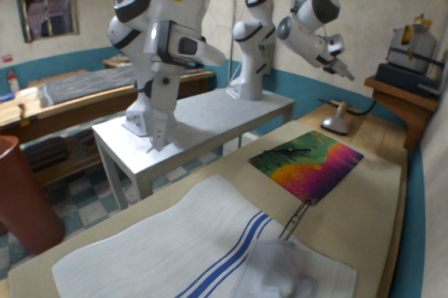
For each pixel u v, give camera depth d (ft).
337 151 2.213
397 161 2.214
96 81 5.047
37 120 3.532
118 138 2.128
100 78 5.328
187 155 2.083
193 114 2.764
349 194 1.626
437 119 1.648
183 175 6.100
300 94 4.854
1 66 6.942
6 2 5.824
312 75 4.446
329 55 1.764
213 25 5.848
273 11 4.409
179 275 1.011
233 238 1.240
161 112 0.968
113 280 0.933
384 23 2.952
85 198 4.948
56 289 0.821
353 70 3.752
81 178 5.582
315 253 1.154
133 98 5.114
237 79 3.445
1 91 7.391
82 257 1.006
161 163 1.848
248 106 3.156
